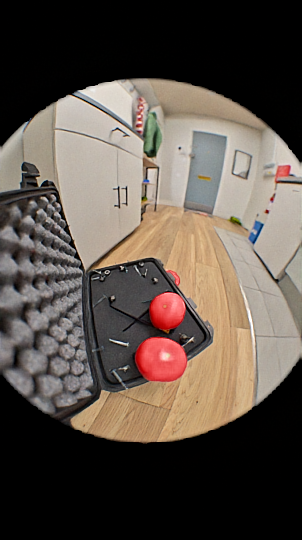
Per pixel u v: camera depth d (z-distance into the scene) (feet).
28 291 0.290
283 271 1.447
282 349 0.539
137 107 1.571
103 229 1.729
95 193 1.280
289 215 1.196
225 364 0.723
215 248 2.854
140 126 2.215
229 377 0.582
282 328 0.800
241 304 1.372
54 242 0.632
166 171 6.713
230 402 0.333
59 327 0.412
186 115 3.203
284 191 1.196
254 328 0.992
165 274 1.343
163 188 7.671
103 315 0.908
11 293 0.192
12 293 0.195
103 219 1.646
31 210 0.346
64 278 0.732
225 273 2.001
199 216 6.073
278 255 1.643
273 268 1.779
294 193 0.867
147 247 2.647
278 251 1.654
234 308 1.332
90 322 0.792
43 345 0.256
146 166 4.280
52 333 0.361
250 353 0.728
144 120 2.558
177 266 2.130
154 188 7.522
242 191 5.243
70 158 0.703
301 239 0.887
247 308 1.283
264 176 3.123
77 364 0.378
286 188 1.090
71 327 0.506
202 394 0.507
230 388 0.471
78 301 0.835
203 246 2.883
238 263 2.320
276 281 1.738
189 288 1.693
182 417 0.334
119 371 0.539
